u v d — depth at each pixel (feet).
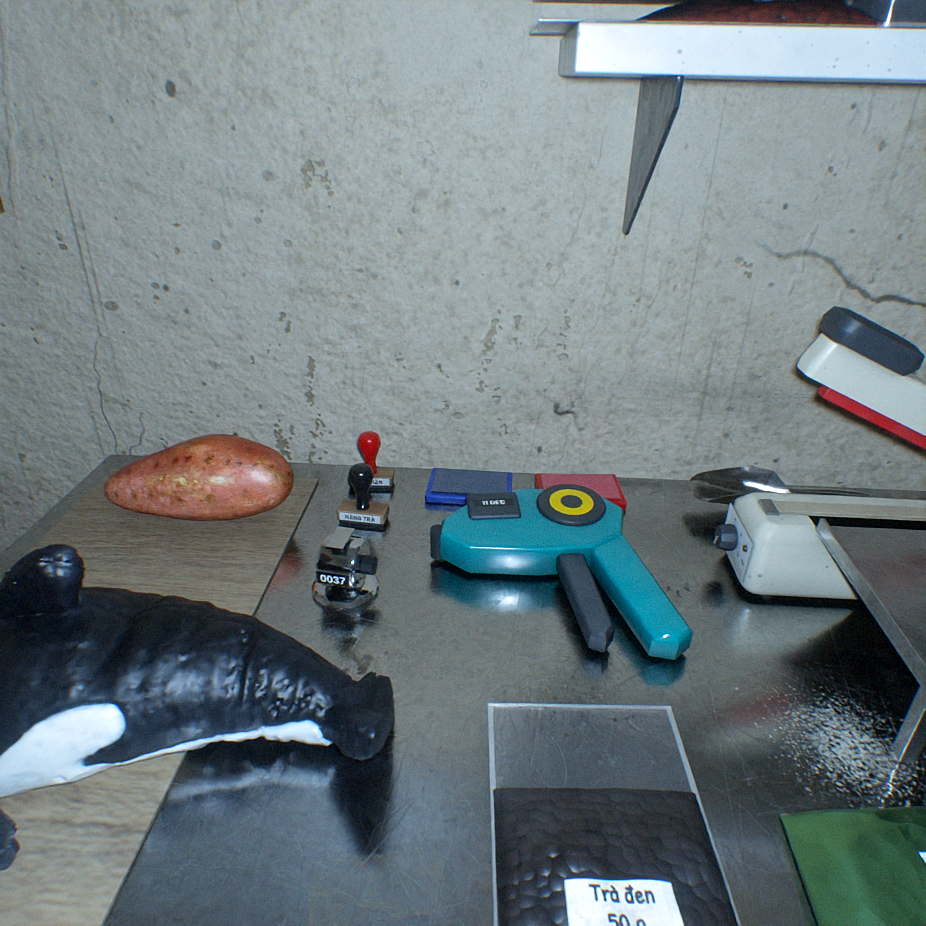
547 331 2.542
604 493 2.539
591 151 2.248
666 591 2.114
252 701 1.508
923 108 2.137
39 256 2.516
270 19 2.123
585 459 2.784
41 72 2.229
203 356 2.666
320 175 2.330
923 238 2.316
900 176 2.231
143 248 2.481
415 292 2.501
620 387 2.629
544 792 1.485
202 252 2.476
